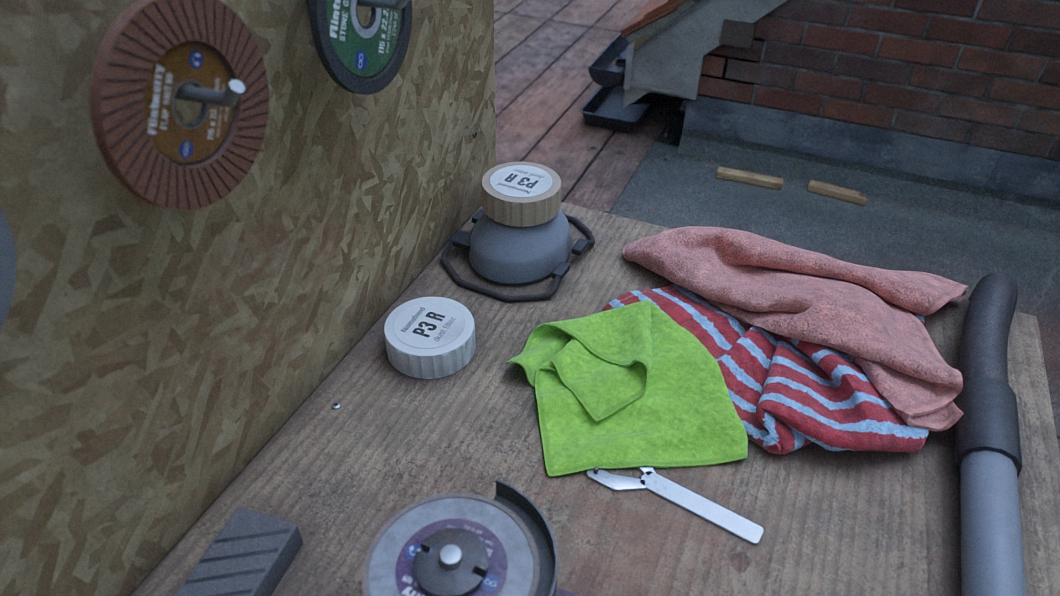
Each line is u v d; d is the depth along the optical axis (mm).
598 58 2681
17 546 420
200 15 384
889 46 2260
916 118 2351
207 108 409
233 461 585
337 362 694
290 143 548
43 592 445
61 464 433
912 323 710
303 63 537
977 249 2253
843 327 659
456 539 452
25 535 423
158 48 365
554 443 619
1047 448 628
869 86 2350
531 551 456
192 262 487
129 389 466
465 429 633
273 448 613
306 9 525
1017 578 495
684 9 2407
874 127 2422
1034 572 538
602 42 3532
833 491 590
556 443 619
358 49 519
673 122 2814
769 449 609
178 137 395
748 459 613
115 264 431
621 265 819
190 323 501
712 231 789
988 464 564
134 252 441
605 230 872
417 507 479
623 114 2922
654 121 2887
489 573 444
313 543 546
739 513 573
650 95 2638
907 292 733
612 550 546
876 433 593
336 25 492
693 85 2554
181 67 385
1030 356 717
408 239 760
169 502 528
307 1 522
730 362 672
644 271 811
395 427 633
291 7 511
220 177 425
